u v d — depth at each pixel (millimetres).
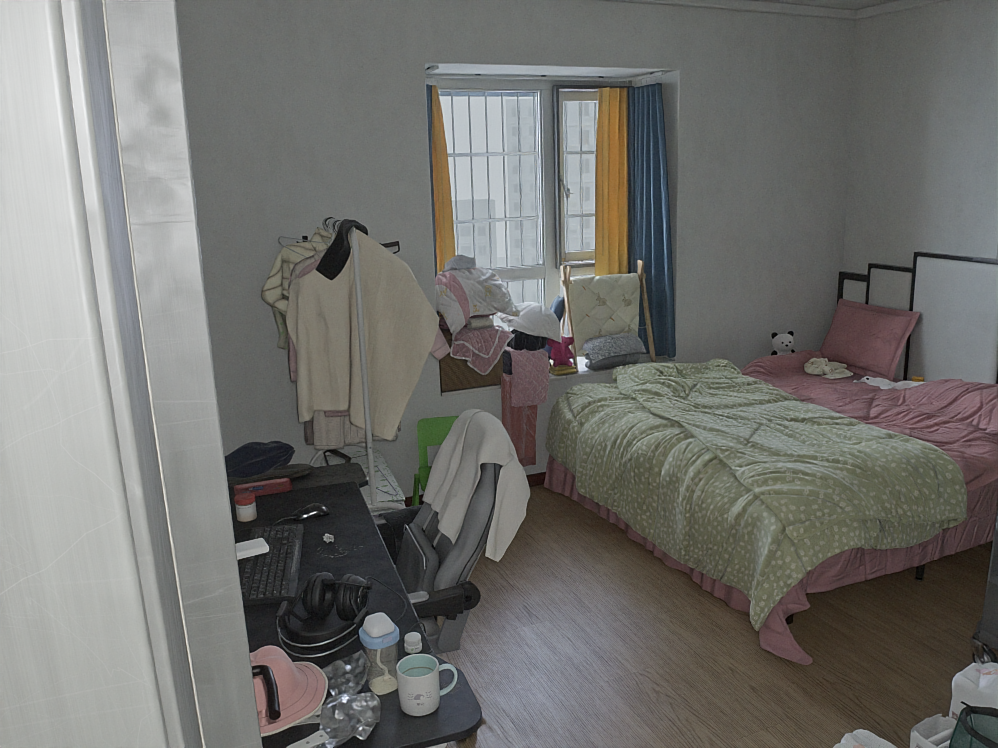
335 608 1974
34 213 184
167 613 254
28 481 195
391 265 3246
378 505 3325
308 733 1525
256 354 3952
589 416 4214
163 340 408
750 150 4837
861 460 3107
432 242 4184
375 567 2180
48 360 192
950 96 4410
